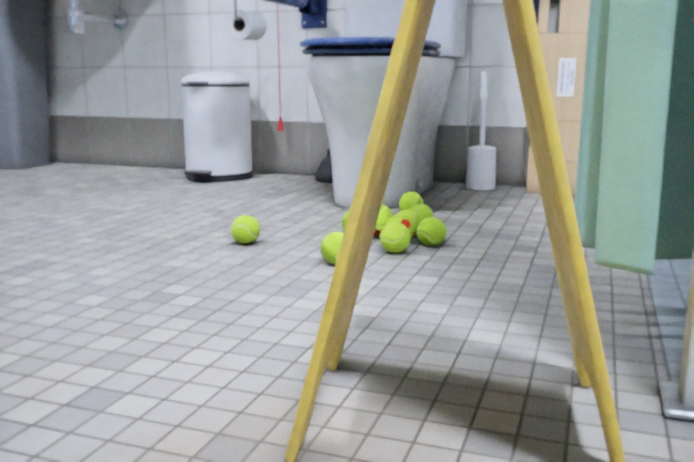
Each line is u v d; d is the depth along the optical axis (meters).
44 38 2.911
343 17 2.543
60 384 0.898
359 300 1.229
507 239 1.677
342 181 2.034
